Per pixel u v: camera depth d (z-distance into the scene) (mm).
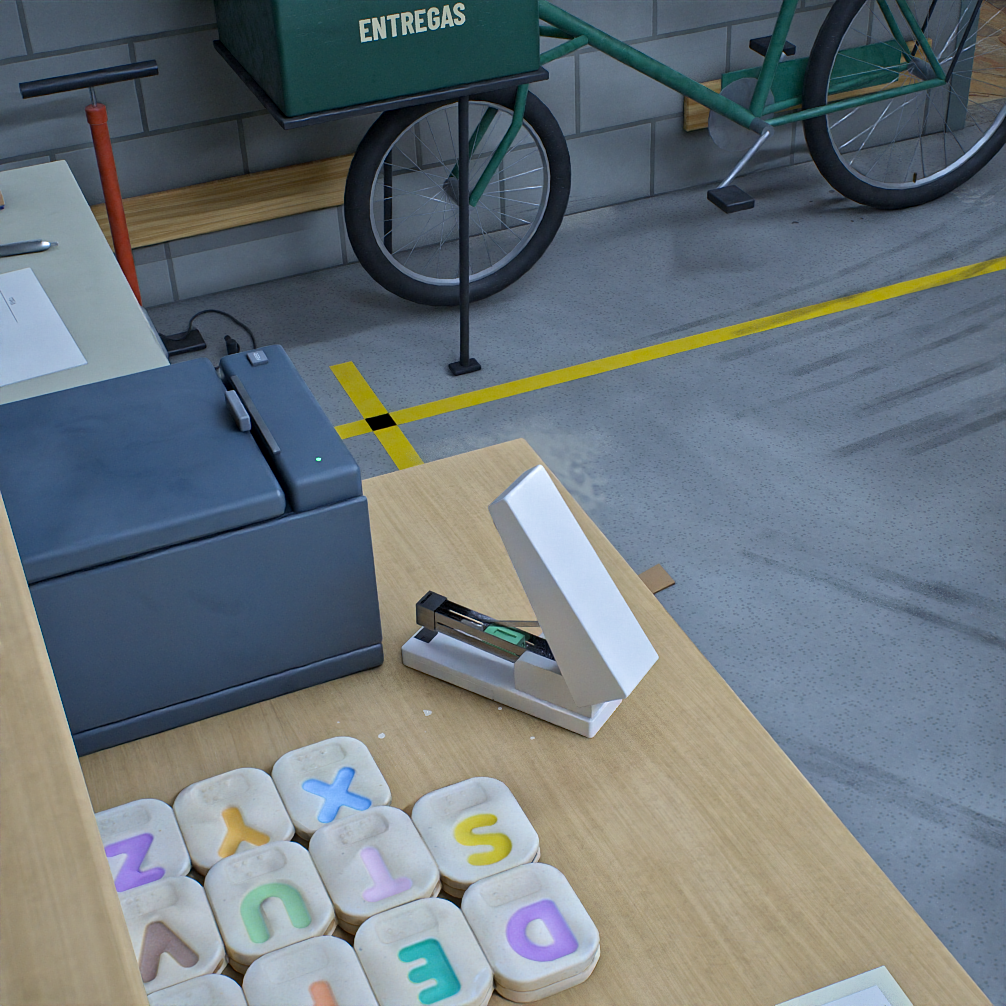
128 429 1079
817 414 3046
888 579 2619
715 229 3731
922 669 2434
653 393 3135
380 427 3074
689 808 999
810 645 2491
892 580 2617
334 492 1033
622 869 961
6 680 258
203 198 3411
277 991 873
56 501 1011
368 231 3229
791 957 902
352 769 1028
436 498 1293
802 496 2824
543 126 3260
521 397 3144
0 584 279
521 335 3351
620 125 3752
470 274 3594
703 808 999
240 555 1023
